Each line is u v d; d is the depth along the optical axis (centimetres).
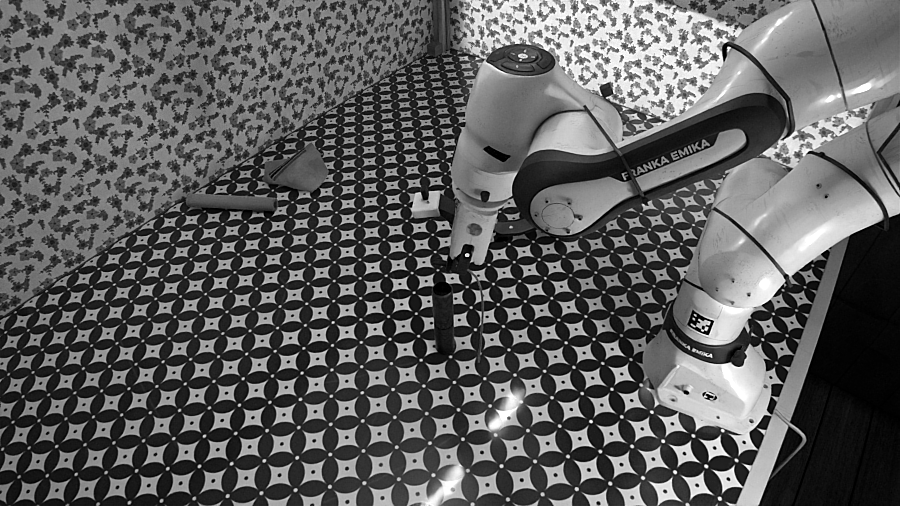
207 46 119.6
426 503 80.0
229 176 138.1
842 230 59.9
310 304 107.8
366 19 154.8
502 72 55.4
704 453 83.9
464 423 89.2
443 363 97.6
